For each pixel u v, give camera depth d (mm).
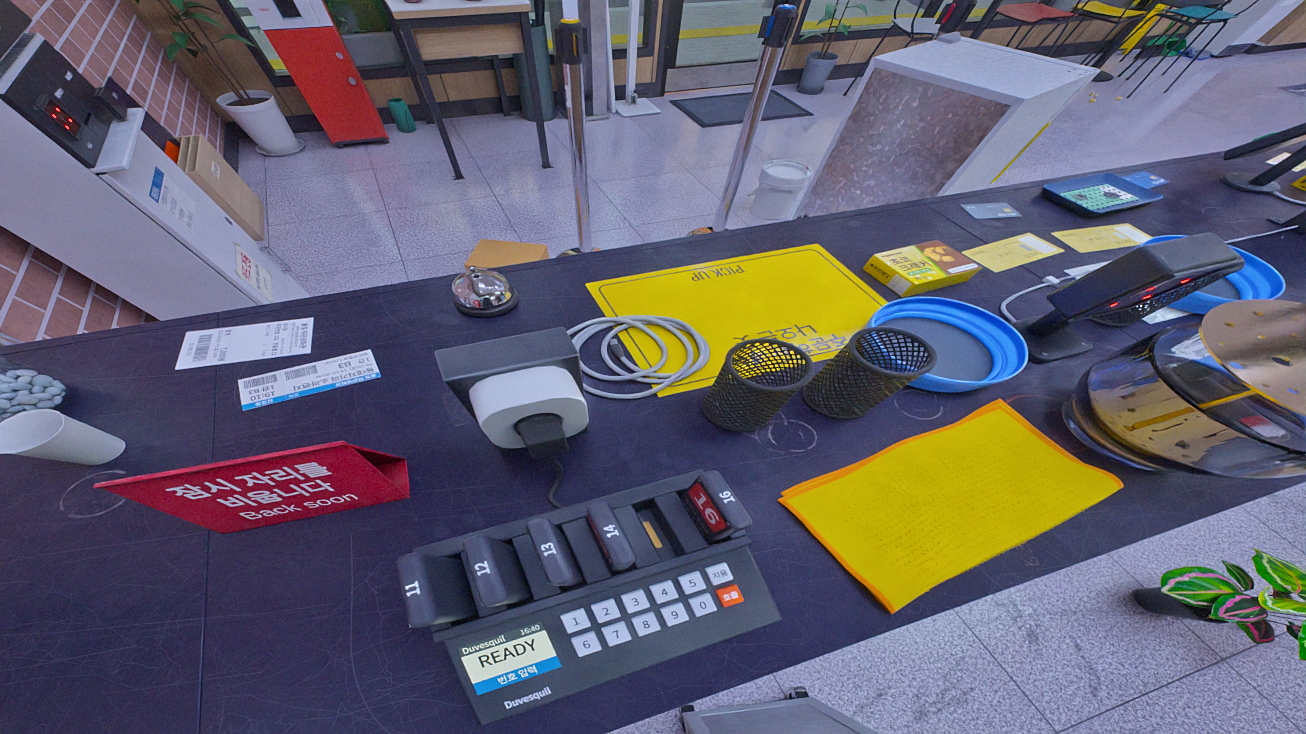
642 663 295
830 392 410
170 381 452
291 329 495
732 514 250
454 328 503
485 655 280
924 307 511
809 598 343
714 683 309
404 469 398
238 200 1915
